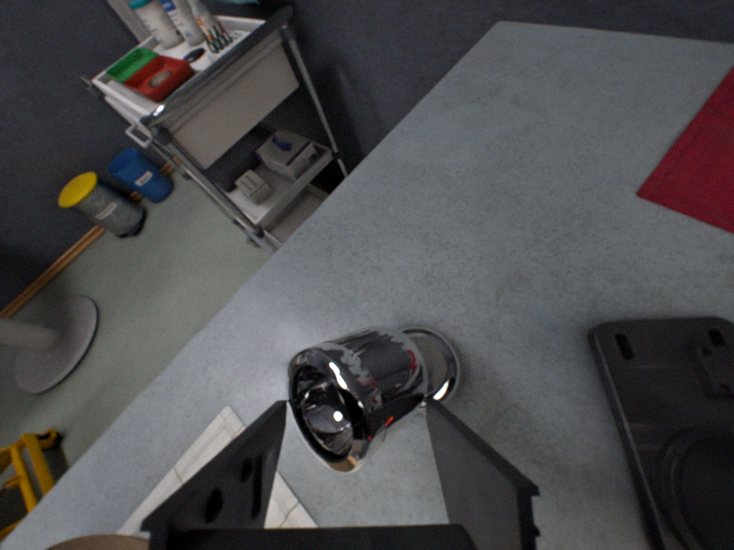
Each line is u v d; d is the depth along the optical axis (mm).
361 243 264
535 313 198
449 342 193
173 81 629
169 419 234
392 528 50
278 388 222
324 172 1315
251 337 249
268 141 944
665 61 268
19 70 1338
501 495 58
